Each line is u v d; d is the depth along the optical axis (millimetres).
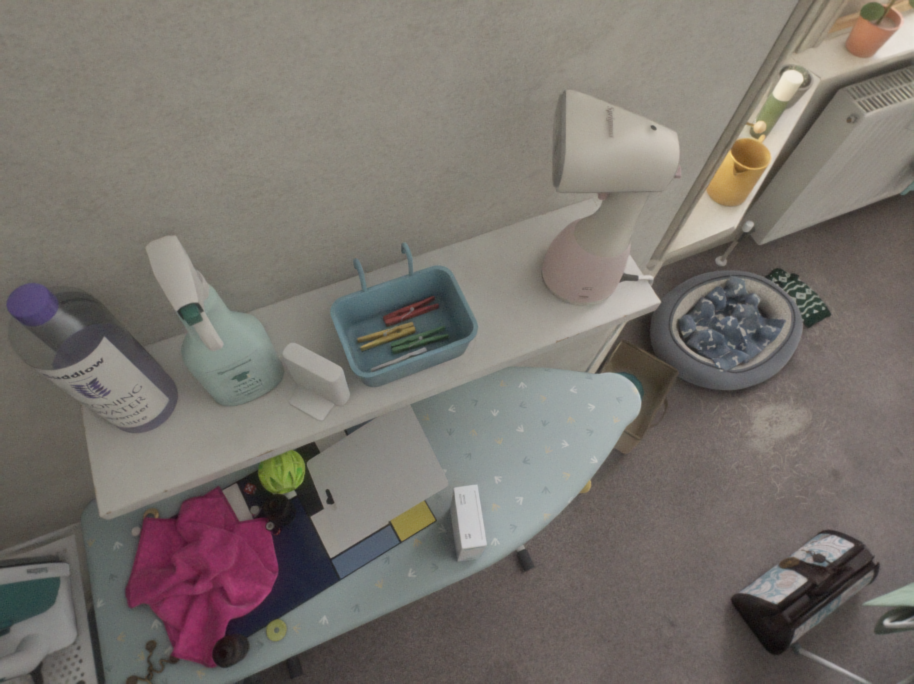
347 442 1042
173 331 771
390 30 530
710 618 1765
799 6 730
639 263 1186
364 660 1687
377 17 514
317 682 1660
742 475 1956
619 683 1683
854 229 2415
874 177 2071
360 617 957
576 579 1800
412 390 755
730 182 1215
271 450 716
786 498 1928
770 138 1359
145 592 936
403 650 1701
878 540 1880
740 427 2029
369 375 695
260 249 705
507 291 824
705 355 2032
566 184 594
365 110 593
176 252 516
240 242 681
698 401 2065
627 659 1710
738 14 692
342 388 705
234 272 721
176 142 539
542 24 591
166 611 931
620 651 1719
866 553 1673
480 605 1760
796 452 1997
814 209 2097
